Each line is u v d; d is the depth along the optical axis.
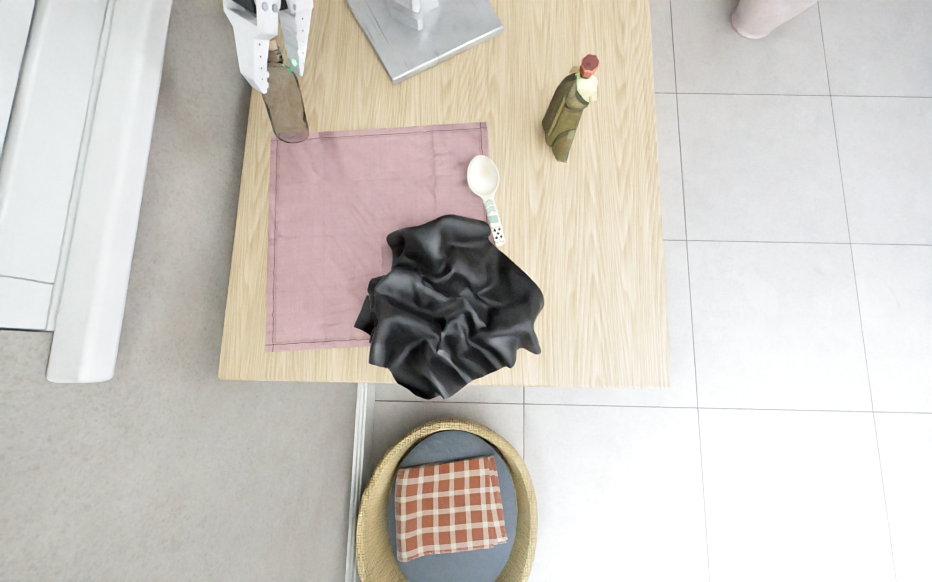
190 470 0.412
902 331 1.185
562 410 1.153
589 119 0.470
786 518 1.104
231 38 0.467
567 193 0.456
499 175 0.459
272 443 0.585
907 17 1.353
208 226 0.433
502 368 0.425
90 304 0.274
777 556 1.089
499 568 1.025
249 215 0.453
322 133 0.467
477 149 0.464
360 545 0.914
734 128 1.291
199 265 0.420
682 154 1.277
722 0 1.366
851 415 1.147
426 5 0.472
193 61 0.404
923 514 1.104
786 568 1.084
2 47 0.245
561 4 0.495
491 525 1.011
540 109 0.472
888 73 1.320
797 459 1.129
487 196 0.445
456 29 0.477
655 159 0.462
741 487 1.118
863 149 1.277
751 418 1.147
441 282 0.395
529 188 0.457
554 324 0.432
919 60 1.327
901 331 1.185
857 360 1.172
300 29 0.332
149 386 0.357
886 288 1.205
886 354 1.174
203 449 0.432
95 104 0.301
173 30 0.377
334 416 0.856
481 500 1.020
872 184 1.258
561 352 0.427
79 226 0.282
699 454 1.132
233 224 0.478
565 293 0.437
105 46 0.308
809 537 1.097
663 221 1.242
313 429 0.740
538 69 0.481
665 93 1.313
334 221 0.450
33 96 0.259
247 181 0.460
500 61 0.483
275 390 0.591
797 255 1.223
